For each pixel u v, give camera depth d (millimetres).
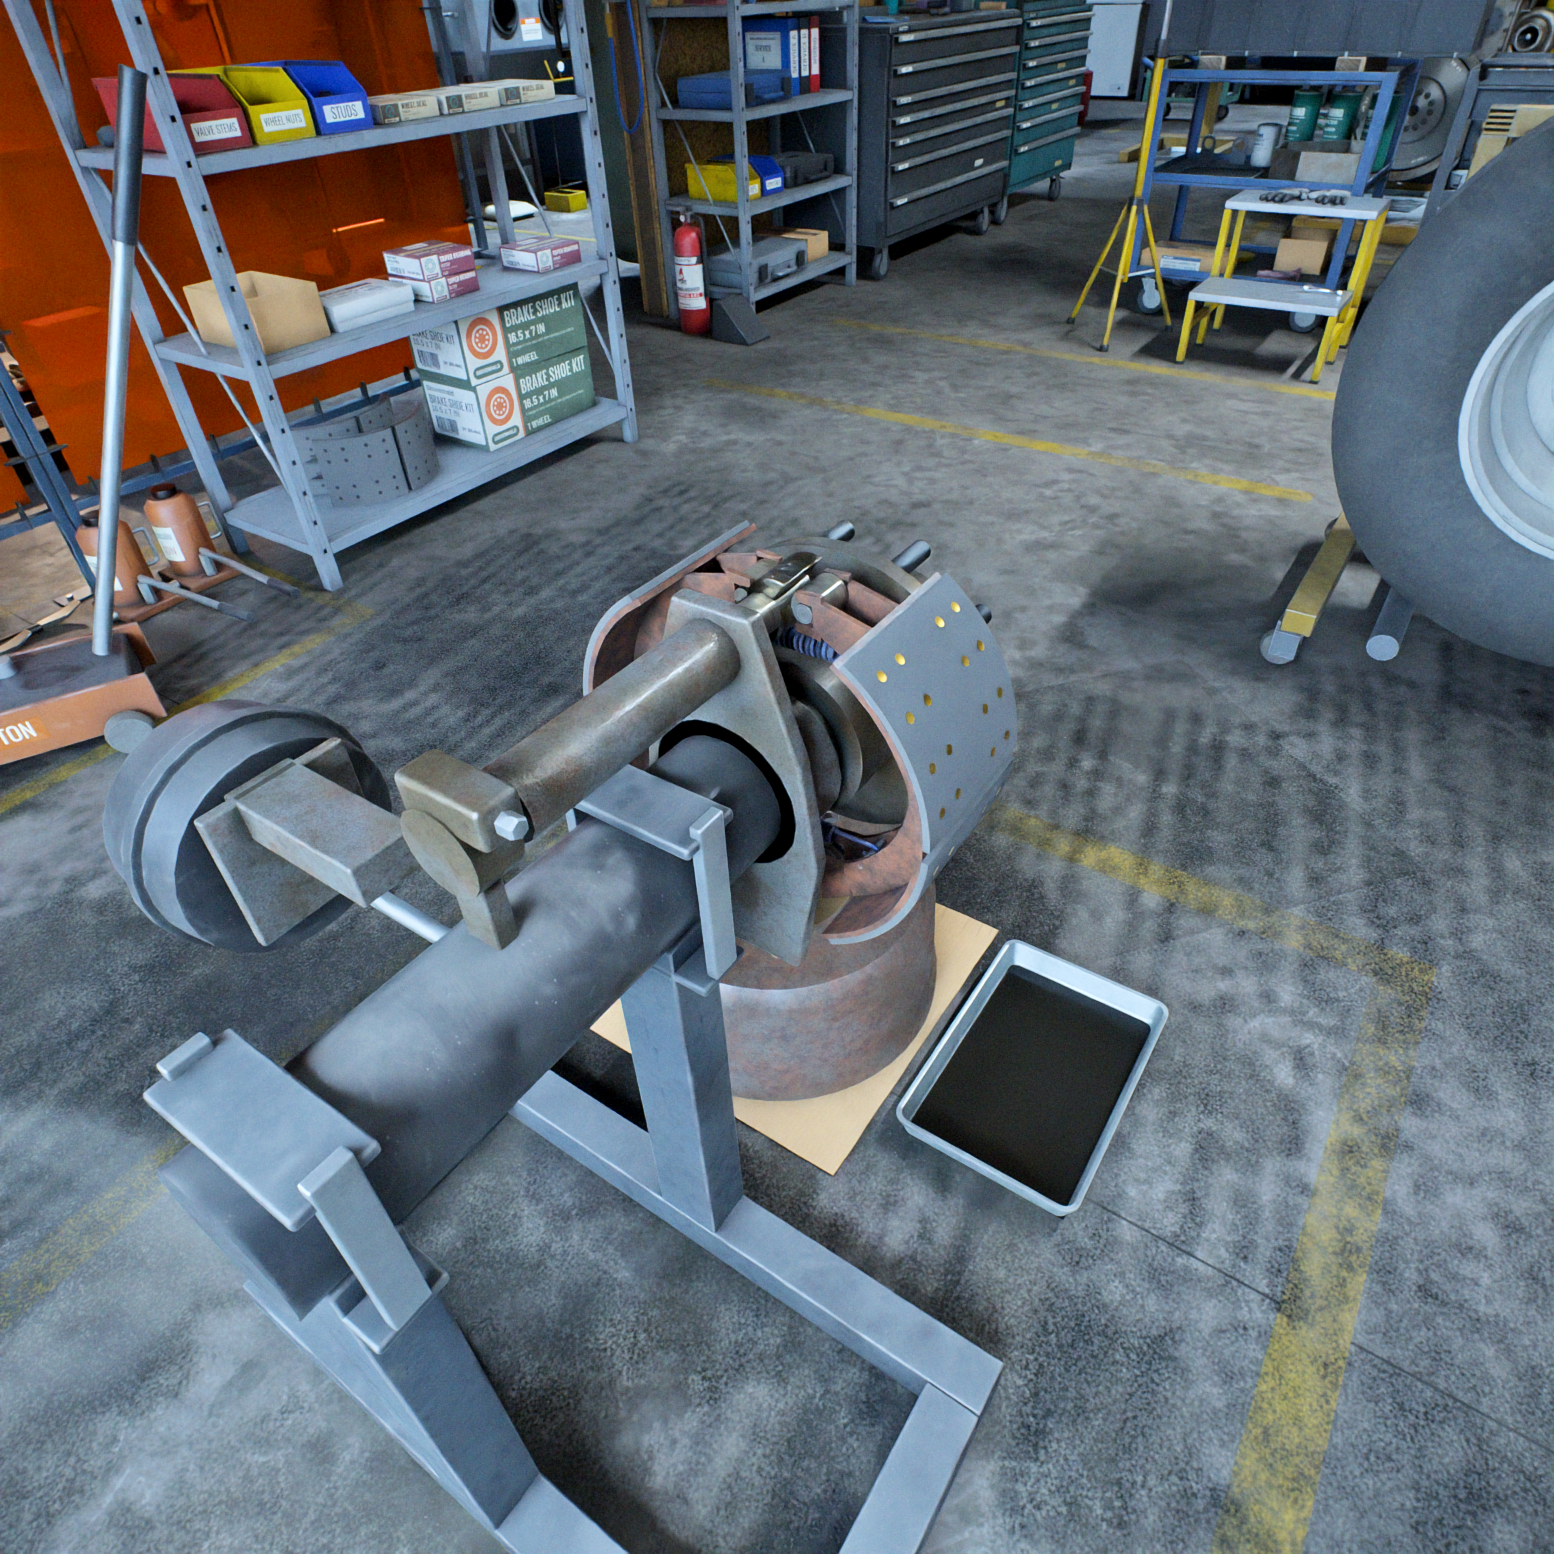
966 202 5172
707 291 4164
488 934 699
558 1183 1294
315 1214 587
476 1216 1263
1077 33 5579
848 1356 1122
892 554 2628
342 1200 567
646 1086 1048
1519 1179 1257
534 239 2953
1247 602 2379
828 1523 1003
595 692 737
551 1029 711
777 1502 1018
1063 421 3332
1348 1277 1172
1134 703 2075
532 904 738
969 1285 1178
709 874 795
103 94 2071
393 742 2051
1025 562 2570
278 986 1562
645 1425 1076
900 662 824
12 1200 1299
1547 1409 1061
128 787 813
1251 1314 1143
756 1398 1092
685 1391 1100
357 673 2260
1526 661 2149
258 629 2428
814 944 1326
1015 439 3222
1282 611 2342
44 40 2058
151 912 821
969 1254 1206
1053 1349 1121
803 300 4626
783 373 3814
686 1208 1179
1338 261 3773
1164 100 3809
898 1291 1175
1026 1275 1185
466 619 2434
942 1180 1280
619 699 730
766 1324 1152
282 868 837
